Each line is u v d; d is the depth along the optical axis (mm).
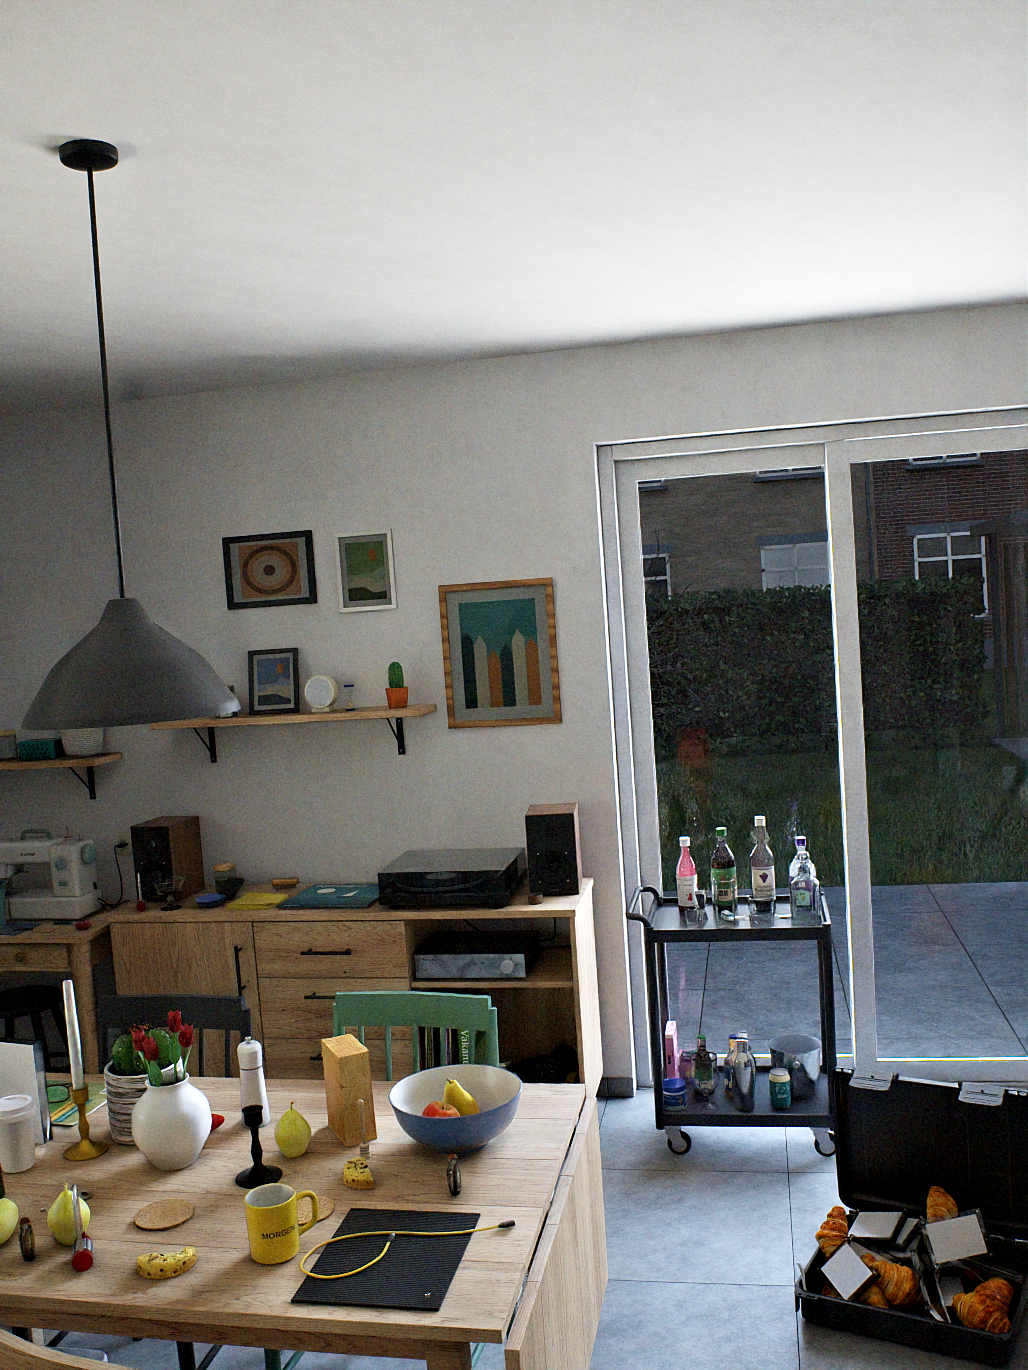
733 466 4044
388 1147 2198
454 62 1814
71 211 2330
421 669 4171
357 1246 1840
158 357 3662
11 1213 1911
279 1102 2439
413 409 4104
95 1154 2225
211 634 4317
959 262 3169
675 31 1757
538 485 4040
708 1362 2638
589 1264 2227
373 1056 3819
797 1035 3849
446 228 2625
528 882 4047
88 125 1936
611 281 3162
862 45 1836
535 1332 1712
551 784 4112
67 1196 1897
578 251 2868
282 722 4076
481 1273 1749
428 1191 2017
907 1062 4037
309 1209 1966
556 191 2433
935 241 2957
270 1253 1804
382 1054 3812
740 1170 3541
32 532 4428
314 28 1673
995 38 1829
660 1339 2738
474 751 4157
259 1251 1808
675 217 2653
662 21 1723
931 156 2349
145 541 4340
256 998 3884
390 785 4227
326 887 4136
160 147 2053
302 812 4301
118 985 3982
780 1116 3569
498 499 4070
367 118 2002
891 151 2310
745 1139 3744
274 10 1612
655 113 2063
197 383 4101
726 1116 3602
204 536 4292
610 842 4087
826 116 2117
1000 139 2271
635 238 2792
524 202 2488
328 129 2036
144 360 3687
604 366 3965
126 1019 2804
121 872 4465
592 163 2287
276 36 1687
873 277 3281
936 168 2421
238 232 2545
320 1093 2474
